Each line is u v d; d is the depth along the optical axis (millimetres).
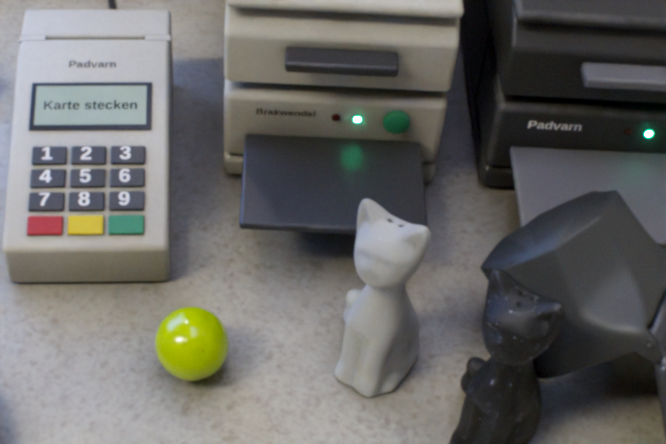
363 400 613
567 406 618
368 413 608
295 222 636
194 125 739
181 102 752
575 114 669
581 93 659
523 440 590
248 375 619
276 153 669
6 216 634
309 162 666
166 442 589
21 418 592
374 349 589
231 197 701
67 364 615
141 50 691
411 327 598
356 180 659
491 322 528
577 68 645
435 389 620
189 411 602
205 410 603
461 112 762
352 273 668
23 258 630
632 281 562
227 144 687
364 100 662
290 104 663
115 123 664
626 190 668
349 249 680
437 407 613
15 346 621
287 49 631
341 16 630
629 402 622
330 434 598
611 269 564
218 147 727
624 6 631
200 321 595
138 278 649
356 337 594
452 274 672
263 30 629
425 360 632
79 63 683
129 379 612
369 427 602
